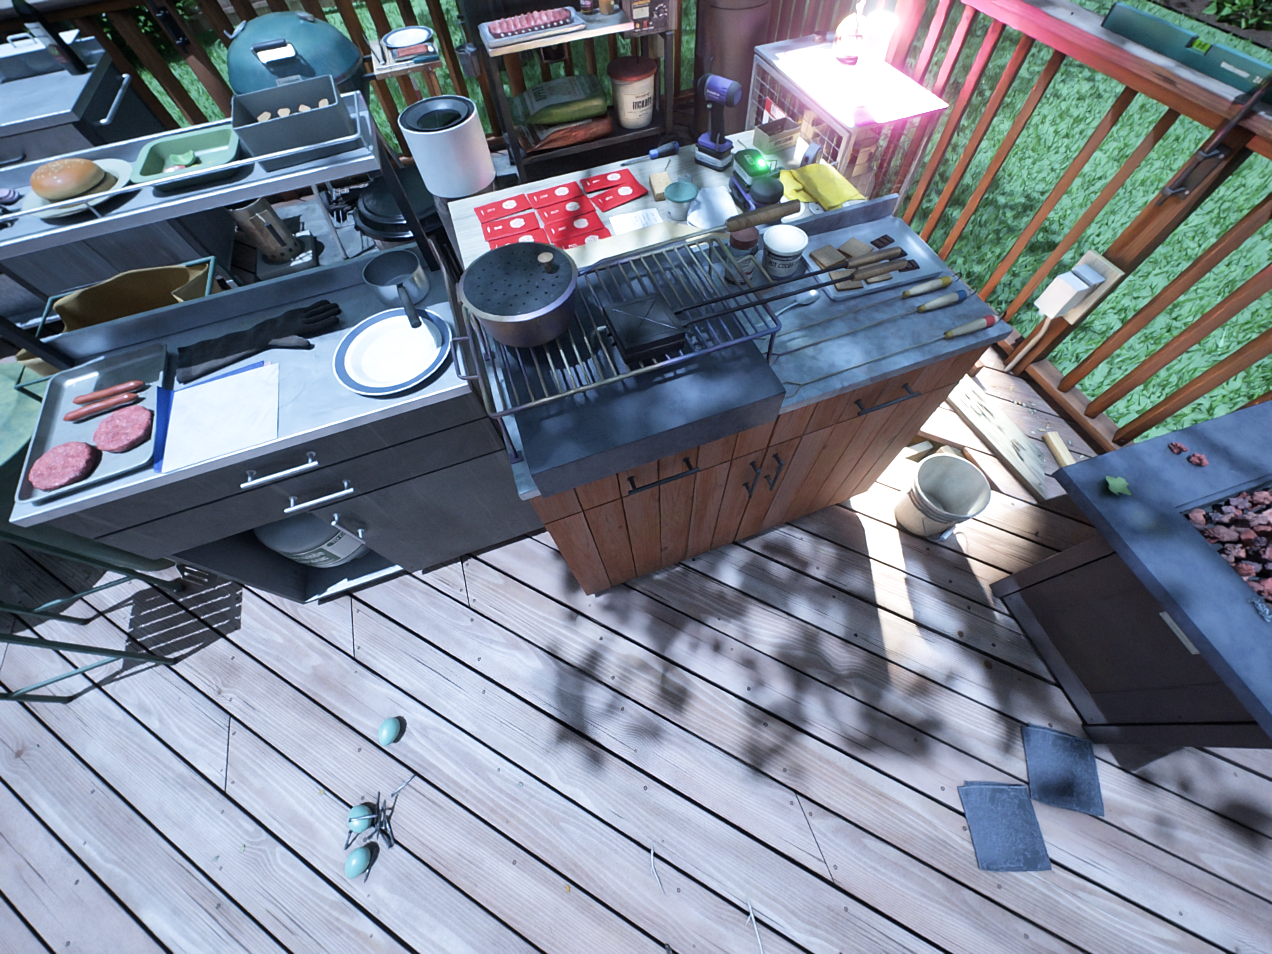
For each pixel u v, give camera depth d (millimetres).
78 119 1753
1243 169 3681
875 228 1175
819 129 2313
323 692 1517
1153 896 1195
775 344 1005
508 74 2806
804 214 1387
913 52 4955
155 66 2290
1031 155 3857
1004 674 1465
